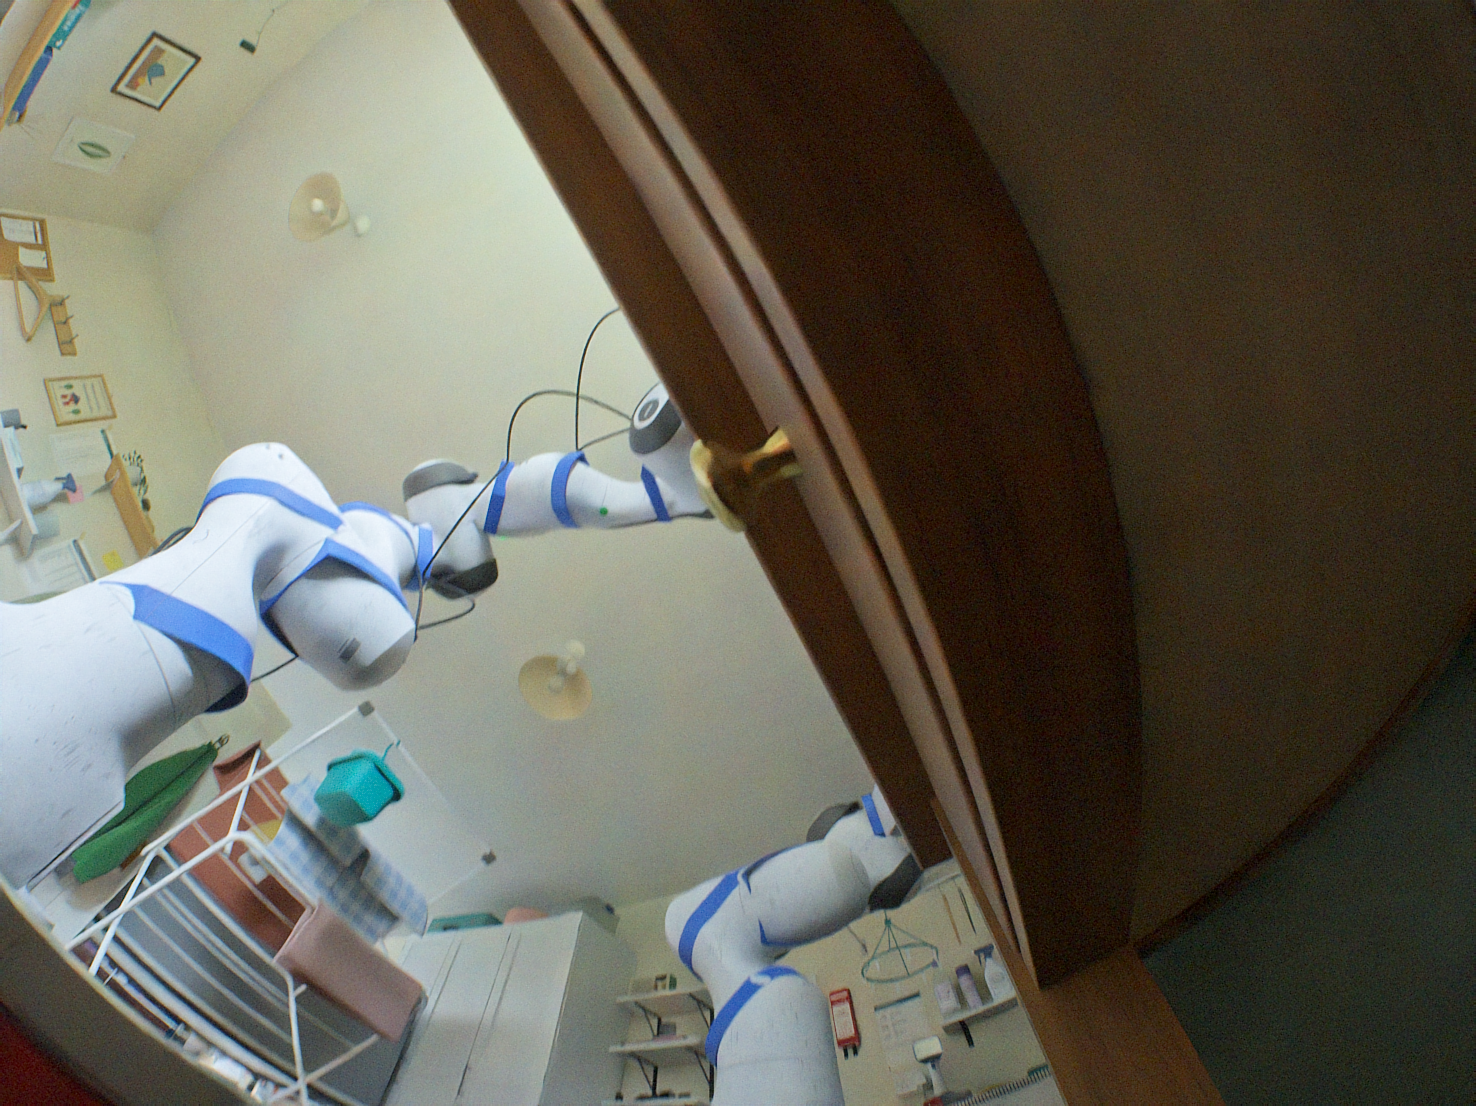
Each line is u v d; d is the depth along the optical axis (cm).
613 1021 167.8
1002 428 5.7
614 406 178.0
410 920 83.2
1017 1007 114.9
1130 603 6.4
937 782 15.5
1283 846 9.3
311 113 138.2
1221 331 5.5
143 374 138.1
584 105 12.5
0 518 65.6
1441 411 5.4
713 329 15.2
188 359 166.3
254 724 156.9
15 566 68.8
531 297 166.7
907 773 19.9
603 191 13.9
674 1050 142.2
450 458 182.7
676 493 59.2
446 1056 133.9
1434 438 5.6
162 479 140.1
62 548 88.4
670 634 202.3
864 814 72.4
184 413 159.0
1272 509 6.3
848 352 5.5
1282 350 5.5
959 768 9.0
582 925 196.3
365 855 86.3
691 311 15.0
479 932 209.2
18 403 75.7
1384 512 6.3
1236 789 8.5
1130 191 5.0
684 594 197.5
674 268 14.6
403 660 38.1
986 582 6.2
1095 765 7.3
